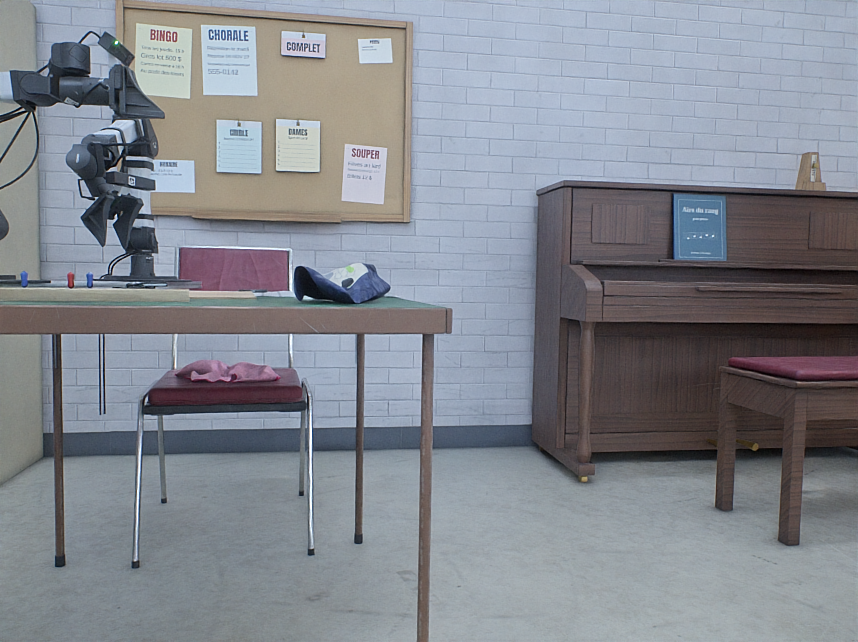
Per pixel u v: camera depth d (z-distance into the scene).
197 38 2.862
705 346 2.928
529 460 2.963
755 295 2.660
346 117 2.977
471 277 3.122
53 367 1.788
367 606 1.635
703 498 2.491
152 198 2.875
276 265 2.395
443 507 2.343
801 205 2.960
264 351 3.000
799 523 2.058
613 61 3.160
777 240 2.953
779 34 3.278
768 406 2.137
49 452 2.886
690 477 2.752
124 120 1.878
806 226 2.970
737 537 2.118
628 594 1.722
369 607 1.631
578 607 1.650
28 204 2.710
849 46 3.339
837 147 3.364
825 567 1.908
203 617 1.569
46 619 1.547
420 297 3.091
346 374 3.062
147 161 1.964
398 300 1.459
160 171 2.873
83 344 2.882
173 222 2.906
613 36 3.152
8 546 1.948
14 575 1.765
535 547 2.011
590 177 3.179
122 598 1.653
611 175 3.194
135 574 1.784
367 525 2.162
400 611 1.614
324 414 3.058
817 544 2.074
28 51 2.698
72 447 2.899
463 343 3.136
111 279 1.940
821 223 2.976
